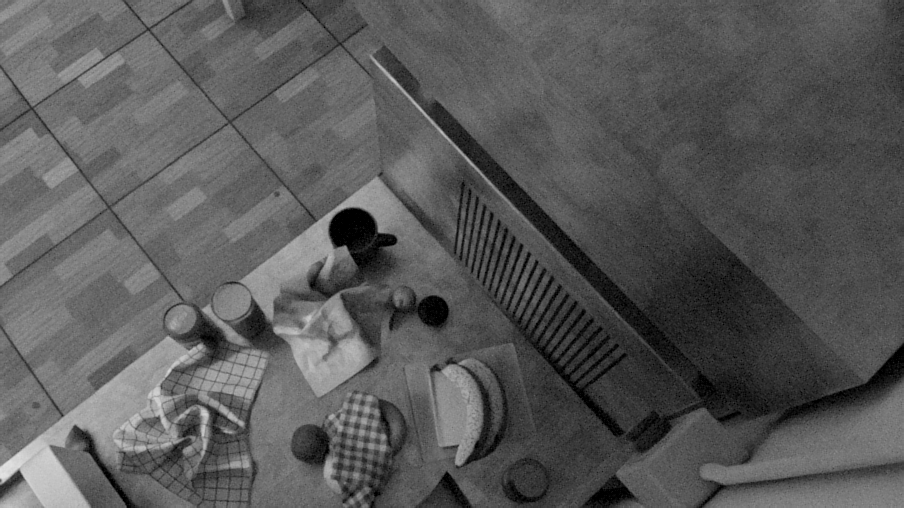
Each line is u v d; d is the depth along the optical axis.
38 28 2.651
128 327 2.335
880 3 0.790
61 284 2.371
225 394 1.380
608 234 0.883
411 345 1.423
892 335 0.681
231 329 1.426
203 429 1.325
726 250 0.708
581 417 1.390
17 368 2.289
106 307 2.352
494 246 1.255
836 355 0.677
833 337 0.680
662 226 0.773
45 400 2.262
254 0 2.703
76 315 2.342
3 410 2.249
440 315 1.420
